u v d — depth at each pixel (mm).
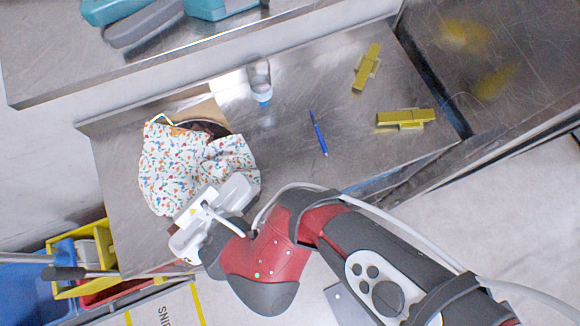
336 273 361
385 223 1662
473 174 1585
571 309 210
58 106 727
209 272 526
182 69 774
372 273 312
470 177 1733
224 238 528
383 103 858
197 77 822
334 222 375
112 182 800
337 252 357
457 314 258
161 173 743
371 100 862
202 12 431
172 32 440
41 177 961
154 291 1440
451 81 807
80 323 1404
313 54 895
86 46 435
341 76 887
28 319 1337
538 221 1654
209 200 568
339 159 809
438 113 846
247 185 613
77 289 984
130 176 804
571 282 1560
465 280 280
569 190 1703
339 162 807
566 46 526
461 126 834
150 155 763
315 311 1534
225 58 798
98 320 1375
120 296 1208
